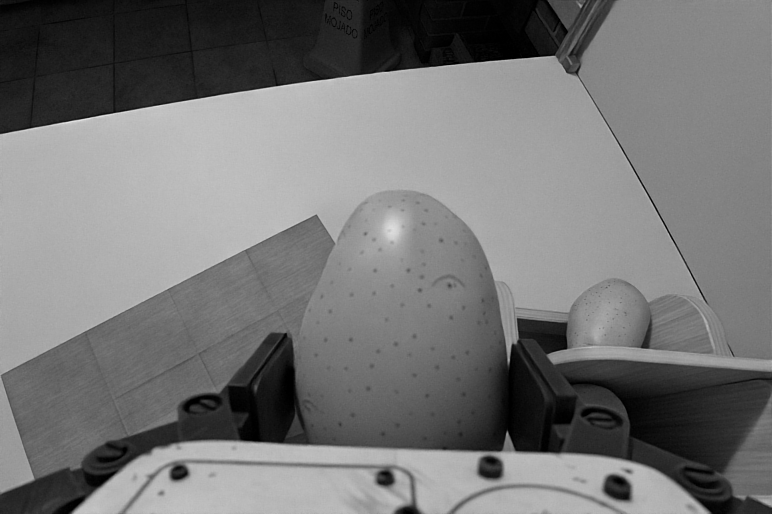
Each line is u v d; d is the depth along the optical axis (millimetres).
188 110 537
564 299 490
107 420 385
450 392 117
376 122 559
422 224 130
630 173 576
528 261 504
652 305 376
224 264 458
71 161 491
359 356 120
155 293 442
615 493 60
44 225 457
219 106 544
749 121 414
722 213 466
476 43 1825
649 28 501
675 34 470
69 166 488
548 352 449
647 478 66
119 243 458
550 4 961
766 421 256
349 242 133
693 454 308
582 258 514
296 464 69
